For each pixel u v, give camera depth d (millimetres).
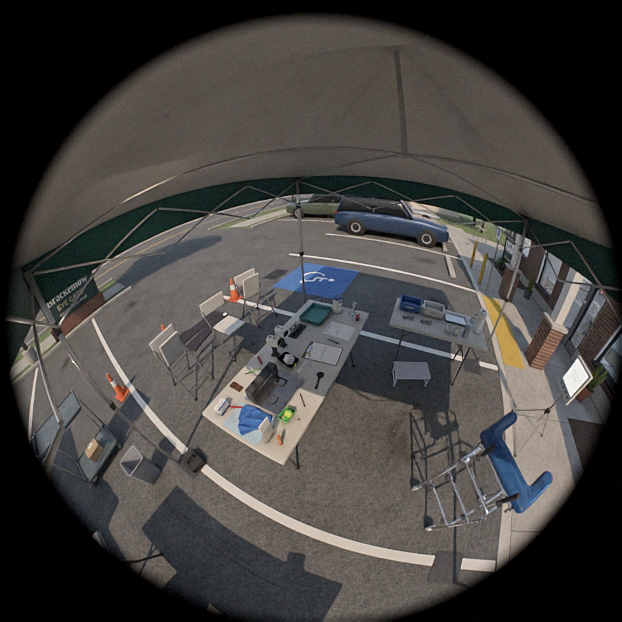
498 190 1210
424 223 6797
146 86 120
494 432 801
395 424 2063
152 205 1039
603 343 1251
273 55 235
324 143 1481
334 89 659
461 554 696
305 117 897
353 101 853
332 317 2417
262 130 875
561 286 2718
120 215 838
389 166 1654
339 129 1221
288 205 11845
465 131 743
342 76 553
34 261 376
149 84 120
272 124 849
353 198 7508
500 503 477
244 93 486
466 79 311
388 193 2116
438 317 2309
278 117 794
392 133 1094
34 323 276
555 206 585
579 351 1875
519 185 840
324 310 2529
